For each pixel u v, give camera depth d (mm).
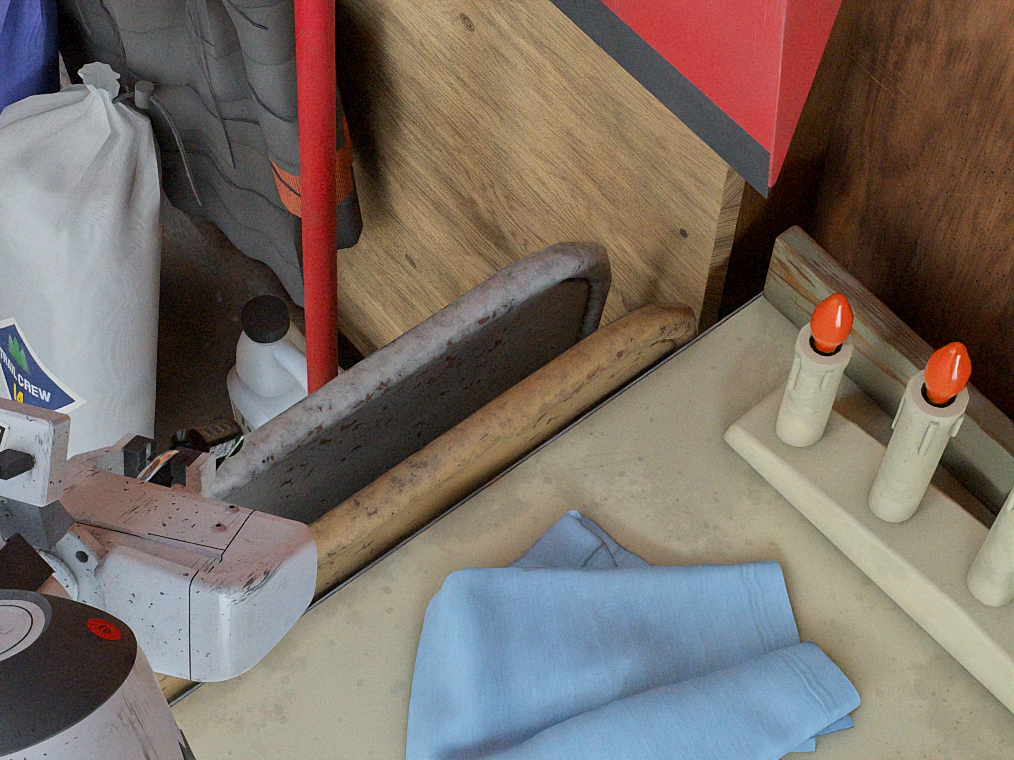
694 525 977
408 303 1590
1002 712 922
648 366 1038
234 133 1326
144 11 1266
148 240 1350
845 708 906
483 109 1234
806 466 963
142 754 581
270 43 1194
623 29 933
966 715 921
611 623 928
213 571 737
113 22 1356
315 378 1287
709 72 881
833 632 945
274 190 1359
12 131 1317
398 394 991
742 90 864
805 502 967
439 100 1287
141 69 1302
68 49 1491
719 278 1116
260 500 977
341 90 1436
